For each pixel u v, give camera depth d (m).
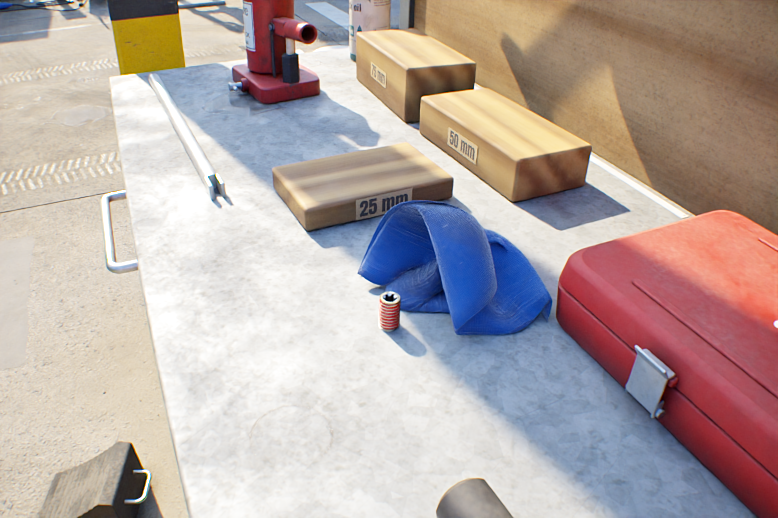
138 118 0.818
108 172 2.471
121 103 0.869
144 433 1.359
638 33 0.631
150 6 1.043
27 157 2.594
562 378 0.422
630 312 0.390
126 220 2.149
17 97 3.265
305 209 0.563
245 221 0.592
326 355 0.439
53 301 1.752
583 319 0.431
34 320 1.677
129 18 1.038
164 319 0.467
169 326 0.460
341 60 1.051
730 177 0.564
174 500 1.215
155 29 1.066
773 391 0.323
